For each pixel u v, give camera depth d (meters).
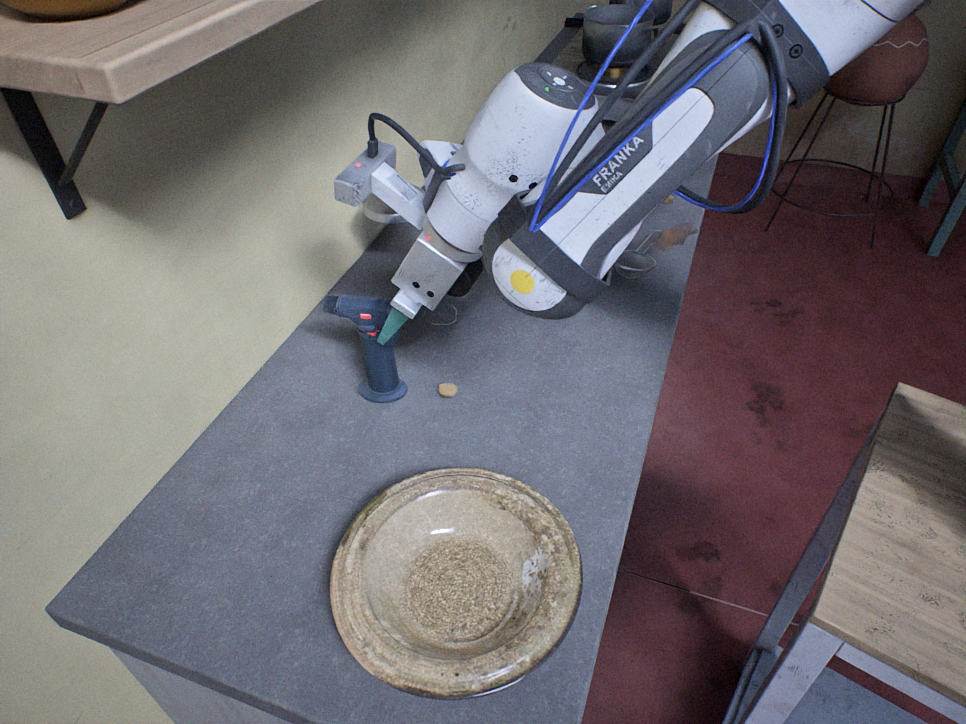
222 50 0.460
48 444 0.658
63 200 0.609
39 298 0.614
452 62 1.365
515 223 0.502
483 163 0.579
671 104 0.427
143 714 0.889
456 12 1.331
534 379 0.929
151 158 0.699
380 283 1.104
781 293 2.376
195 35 0.434
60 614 0.688
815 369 2.085
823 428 1.906
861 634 0.619
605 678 1.405
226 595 0.698
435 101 1.329
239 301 0.886
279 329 0.988
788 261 2.522
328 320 1.034
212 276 0.826
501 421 0.872
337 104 1.003
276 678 0.635
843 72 2.287
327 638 0.662
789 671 0.706
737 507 1.713
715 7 0.416
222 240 0.829
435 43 1.272
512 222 0.505
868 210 2.783
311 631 0.668
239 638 0.664
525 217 0.495
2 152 0.555
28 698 0.705
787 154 2.897
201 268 0.804
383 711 0.611
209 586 0.706
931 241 2.511
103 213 0.659
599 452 0.830
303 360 0.967
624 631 1.479
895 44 2.185
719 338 2.202
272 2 0.496
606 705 1.366
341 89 1.004
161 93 0.693
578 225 0.486
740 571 1.581
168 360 0.786
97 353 0.688
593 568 0.713
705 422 1.930
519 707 0.612
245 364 0.928
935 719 1.339
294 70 0.890
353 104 1.045
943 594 0.647
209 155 0.776
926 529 0.700
